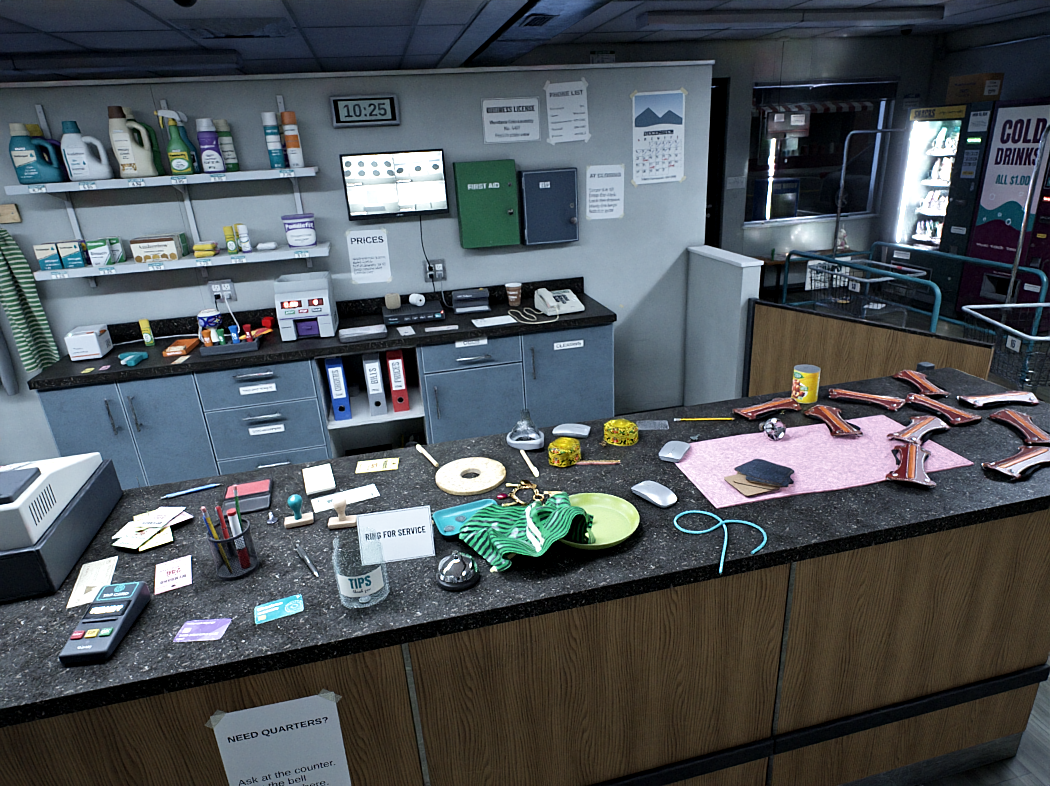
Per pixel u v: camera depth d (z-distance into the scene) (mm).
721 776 1559
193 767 1189
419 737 1289
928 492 1471
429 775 1334
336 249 3291
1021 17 5690
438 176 3196
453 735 1312
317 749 1240
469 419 3226
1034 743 1878
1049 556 1563
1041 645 1682
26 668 1102
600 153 3436
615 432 1771
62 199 2888
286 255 3007
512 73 3199
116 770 1152
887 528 1350
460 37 3957
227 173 2834
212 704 1152
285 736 1212
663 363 3968
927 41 6528
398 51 4457
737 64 6160
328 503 1566
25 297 2988
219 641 1139
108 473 1589
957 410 1830
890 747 1682
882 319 5998
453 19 3441
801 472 1579
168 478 2973
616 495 1531
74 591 1294
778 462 1632
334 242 3277
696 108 3473
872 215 7035
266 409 2969
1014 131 5018
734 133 6388
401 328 3140
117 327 3160
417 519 1338
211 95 2934
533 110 3278
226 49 3961
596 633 1307
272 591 1262
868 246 7197
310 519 1476
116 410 2816
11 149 2643
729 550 1307
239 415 2950
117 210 3004
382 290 3416
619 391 3964
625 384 3957
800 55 6273
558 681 1328
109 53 3832
